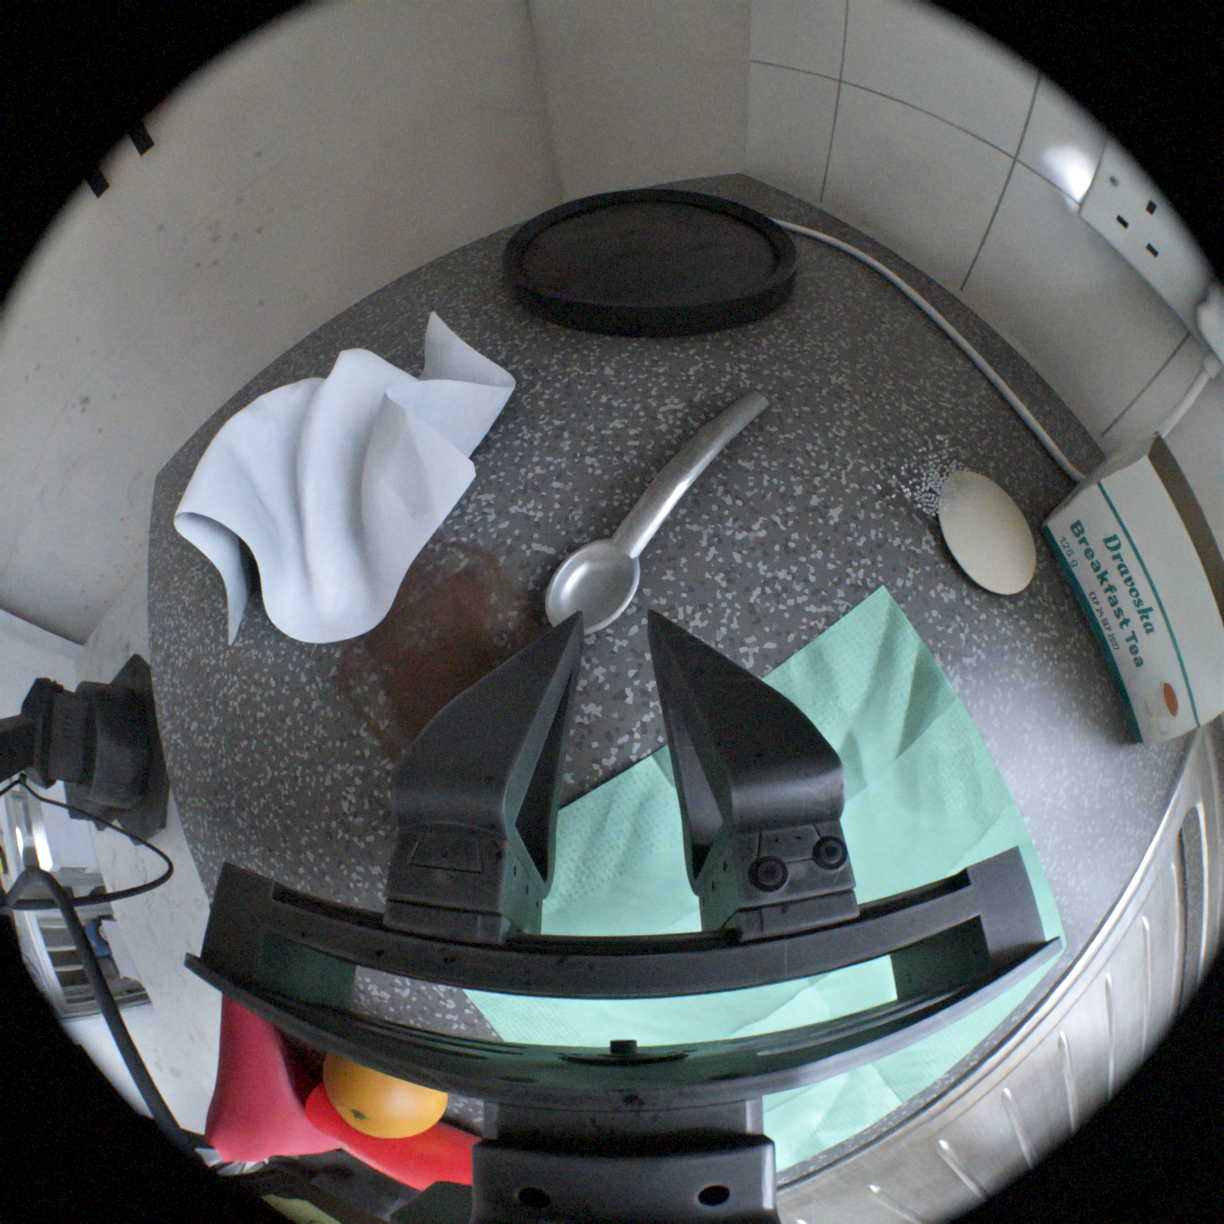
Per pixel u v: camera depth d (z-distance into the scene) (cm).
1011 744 13.5
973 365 19.5
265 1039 8.6
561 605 16.1
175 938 22.2
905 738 14.1
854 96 13.7
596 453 18.6
